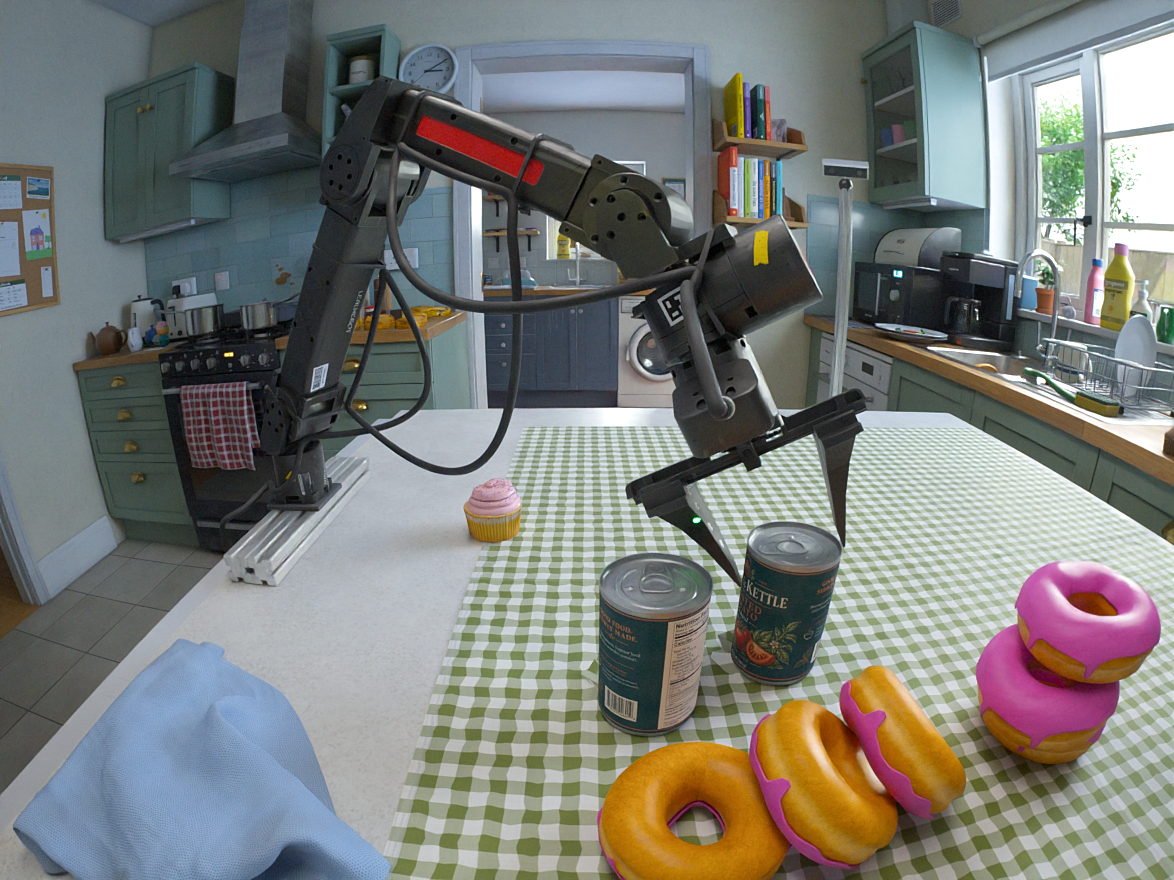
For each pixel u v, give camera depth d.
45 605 1.520
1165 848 0.156
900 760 0.210
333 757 0.296
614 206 0.331
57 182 1.492
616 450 0.852
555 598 0.483
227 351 1.759
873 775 0.238
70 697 1.129
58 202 1.526
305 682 0.360
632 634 0.302
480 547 0.570
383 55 1.783
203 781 0.243
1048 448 0.906
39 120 1.301
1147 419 0.817
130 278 2.105
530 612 0.462
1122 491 0.694
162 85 1.643
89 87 1.513
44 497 1.600
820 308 2.311
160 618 1.604
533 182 0.360
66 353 1.719
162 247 2.182
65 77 1.360
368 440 0.905
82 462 1.848
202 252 2.204
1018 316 1.588
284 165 1.958
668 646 0.301
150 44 1.804
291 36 1.730
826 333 2.131
